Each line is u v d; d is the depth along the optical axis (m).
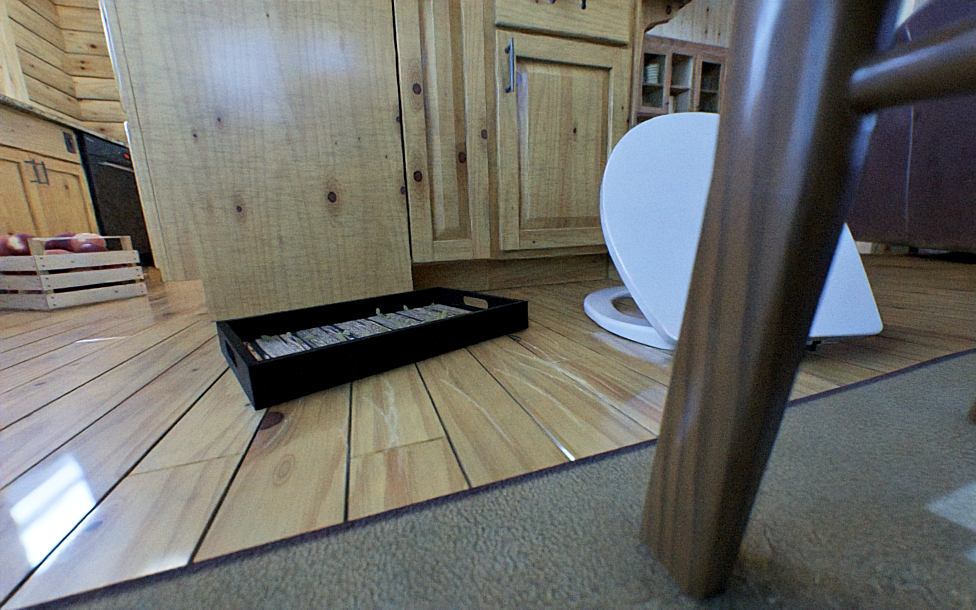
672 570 0.185
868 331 0.472
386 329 0.676
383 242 0.947
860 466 0.267
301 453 0.320
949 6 1.244
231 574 0.199
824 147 0.112
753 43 0.126
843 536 0.209
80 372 0.541
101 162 2.336
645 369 0.479
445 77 0.906
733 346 0.143
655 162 0.620
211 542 0.228
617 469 0.274
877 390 0.382
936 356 0.486
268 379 0.405
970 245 1.241
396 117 0.903
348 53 0.844
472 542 0.215
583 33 1.001
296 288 0.899
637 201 0.589
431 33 0.881
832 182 0.115
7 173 1.716
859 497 0.238
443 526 0.227
